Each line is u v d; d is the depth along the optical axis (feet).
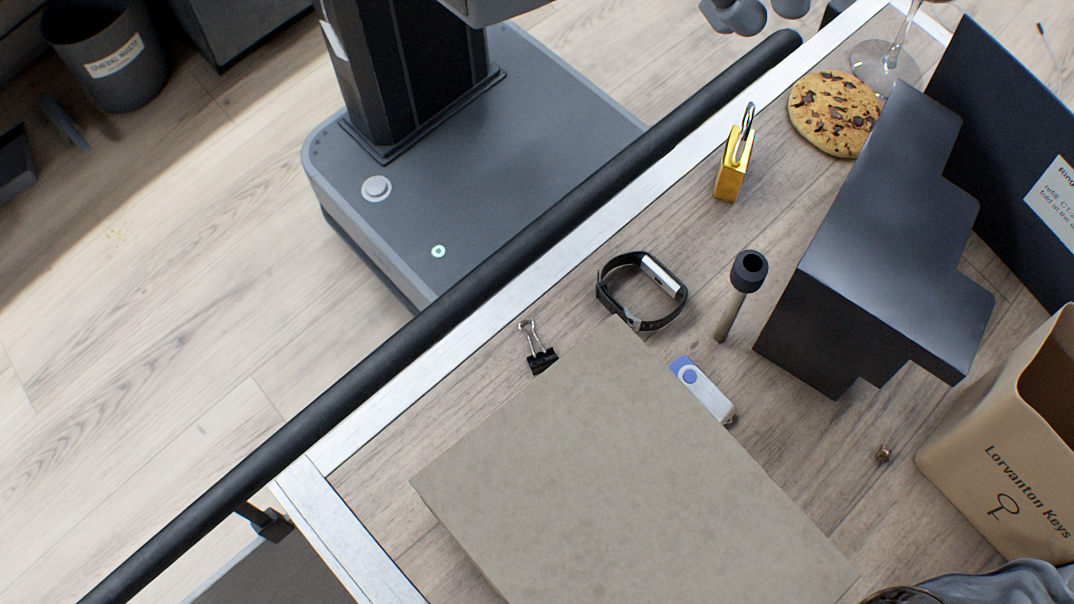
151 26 5.273
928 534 1.661
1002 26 5.788
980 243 1.953
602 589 1.407
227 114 5.553
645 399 1.548
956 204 1.543
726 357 1.852
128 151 5.471
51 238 5.203
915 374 1.816
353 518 1.728
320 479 1.765
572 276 1.946
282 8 5.329
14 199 5.363
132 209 5.263
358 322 4.867
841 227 1.526
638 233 1.987
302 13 5.854
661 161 2.070
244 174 5.332
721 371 1.839
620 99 5.474
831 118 2.064
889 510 1.690
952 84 1.743
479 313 1.914
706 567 1.415
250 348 4.819
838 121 2.057
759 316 1.890
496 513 1.469
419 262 4.080
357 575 1.677
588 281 1.939
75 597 4.194
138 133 5.533
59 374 4.779
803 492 1.718
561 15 5.808
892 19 2.276
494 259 2.075
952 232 1.516
